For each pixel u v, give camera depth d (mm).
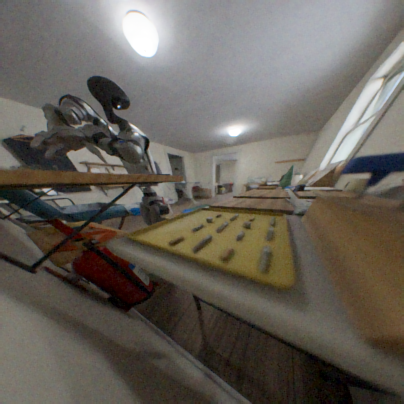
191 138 3096
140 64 1147
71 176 186
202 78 1330
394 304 57
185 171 4687
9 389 53
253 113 2065
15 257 211
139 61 1119
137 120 2132
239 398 343
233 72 1273
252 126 2558
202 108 1866
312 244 161
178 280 121
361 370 65
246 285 102
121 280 376
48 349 85
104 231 627
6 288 116
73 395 68
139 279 444
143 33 855
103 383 90
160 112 1924
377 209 111
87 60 1091
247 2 778
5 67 1122
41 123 1763
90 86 419
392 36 1003
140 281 451
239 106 1855
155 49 958
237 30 920
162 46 1005
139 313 638
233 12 821
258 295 93
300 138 3145
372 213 100
